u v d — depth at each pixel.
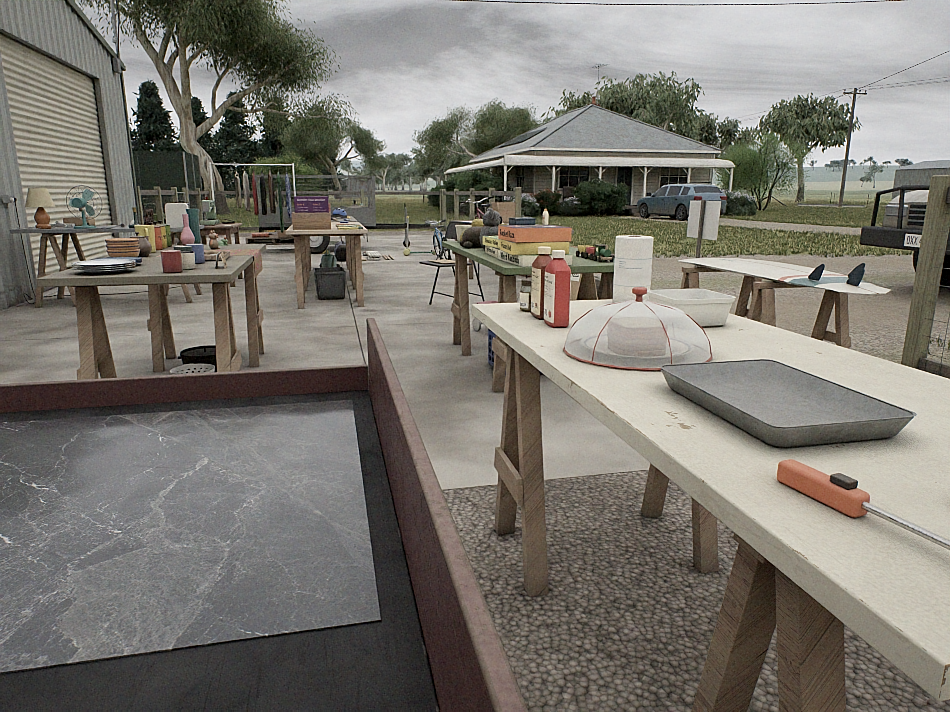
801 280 3.657
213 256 3.392
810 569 0.636
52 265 7.781
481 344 4.925
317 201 6.252
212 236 4.081
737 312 4.916
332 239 15.942
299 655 0.343
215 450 0.613
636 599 1.838
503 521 2.163
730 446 0.925
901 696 1.486
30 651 0.344
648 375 1.284
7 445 0.624
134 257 3.257
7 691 0.318
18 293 6.675
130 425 0.678
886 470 0.846
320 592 0.396
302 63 33.028
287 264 10.375
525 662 1.591
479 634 0.222
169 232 4.288
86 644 0.350
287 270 9.575
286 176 10.756
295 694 0.317
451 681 0.270
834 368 1.339
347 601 0.387
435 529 0.294
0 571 0.417
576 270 3.218
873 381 1.247
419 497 0.346
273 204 10.873
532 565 1.846
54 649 0.346
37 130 7.550
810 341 1.583
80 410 0.728
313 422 0.688
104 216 9.699
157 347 4.144
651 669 1.568
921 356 3.883
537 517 1.846
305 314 6.121
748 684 0.923
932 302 3.808
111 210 9.910
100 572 0.416
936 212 3.688
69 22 8.443
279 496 0.520
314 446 0.623
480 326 5.358
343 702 0.312
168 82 31.656
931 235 3.726
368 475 0.562
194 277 2.834
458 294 4.747
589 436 3.067
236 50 31.735
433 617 0.315
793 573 0.660
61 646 0.348
